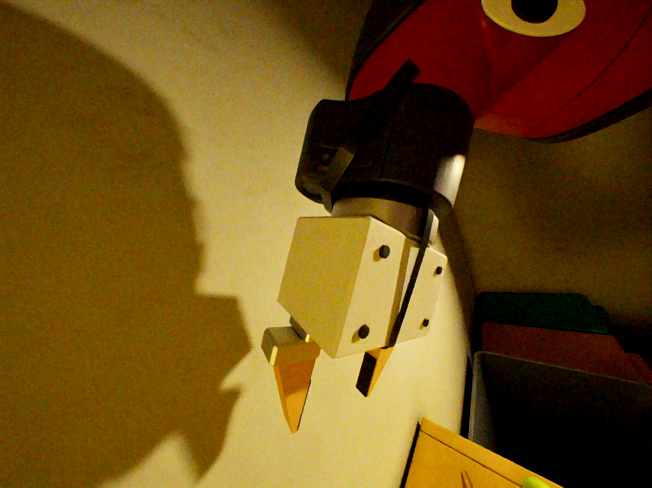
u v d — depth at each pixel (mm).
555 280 865
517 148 799
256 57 230
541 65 89
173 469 116
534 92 98
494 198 919
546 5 109
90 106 119
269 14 262
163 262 134
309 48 319
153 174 138
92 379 101
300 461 176
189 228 149
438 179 81
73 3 120
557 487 216
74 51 117
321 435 198
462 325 740
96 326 106
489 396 712
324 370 217
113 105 127
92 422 98
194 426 128
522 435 684
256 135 210
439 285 119
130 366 112
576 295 809
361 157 87
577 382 519
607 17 75
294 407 91
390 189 89
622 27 75
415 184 80
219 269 159
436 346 489
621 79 84
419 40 80
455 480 258
